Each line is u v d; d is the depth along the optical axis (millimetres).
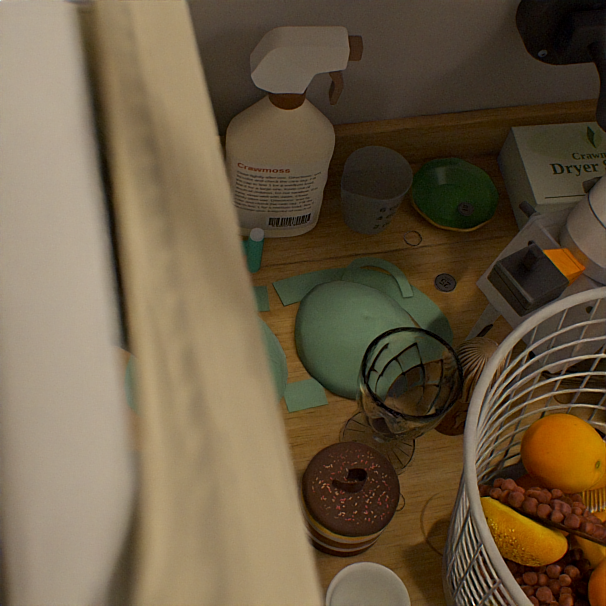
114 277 594
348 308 955
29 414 67
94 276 70
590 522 725
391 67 984
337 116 1036
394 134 1055
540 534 734
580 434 775
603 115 978
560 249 770
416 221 1076
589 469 769
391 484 845
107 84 99
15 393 67
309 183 967
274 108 889
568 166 1058
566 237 781
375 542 896
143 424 73
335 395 965
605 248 749
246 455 103
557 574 782
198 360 98
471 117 1065
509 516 739
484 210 1079
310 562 121
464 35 963
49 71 70
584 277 774
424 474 933
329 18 906
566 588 775
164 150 117
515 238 814
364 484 825
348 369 947
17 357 67
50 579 66
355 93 1008
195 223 120
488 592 675
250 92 975
